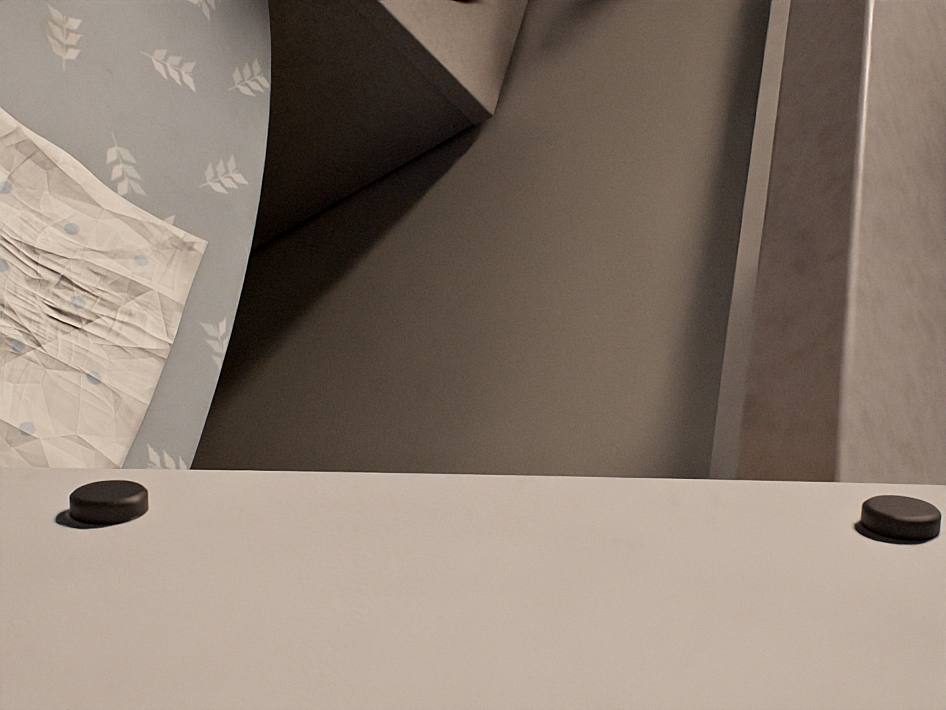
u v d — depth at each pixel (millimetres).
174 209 621
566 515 106
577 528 104
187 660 80
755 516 107
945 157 238
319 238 1010
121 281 581
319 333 907
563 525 104
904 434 191
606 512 107
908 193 220
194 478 114
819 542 102
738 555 99
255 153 671
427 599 90
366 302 884
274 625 85
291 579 93
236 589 91
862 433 181
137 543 99
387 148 958
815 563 98
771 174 224
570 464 621
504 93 926
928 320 210
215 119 657
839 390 183
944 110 245
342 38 886
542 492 112
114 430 557
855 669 81
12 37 584
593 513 107
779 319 200
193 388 597
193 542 99
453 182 899
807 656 83
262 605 88
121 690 77
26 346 540
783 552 100
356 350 852
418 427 740
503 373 711
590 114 817
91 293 570
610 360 648
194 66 658
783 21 698
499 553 98
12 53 581
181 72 650
